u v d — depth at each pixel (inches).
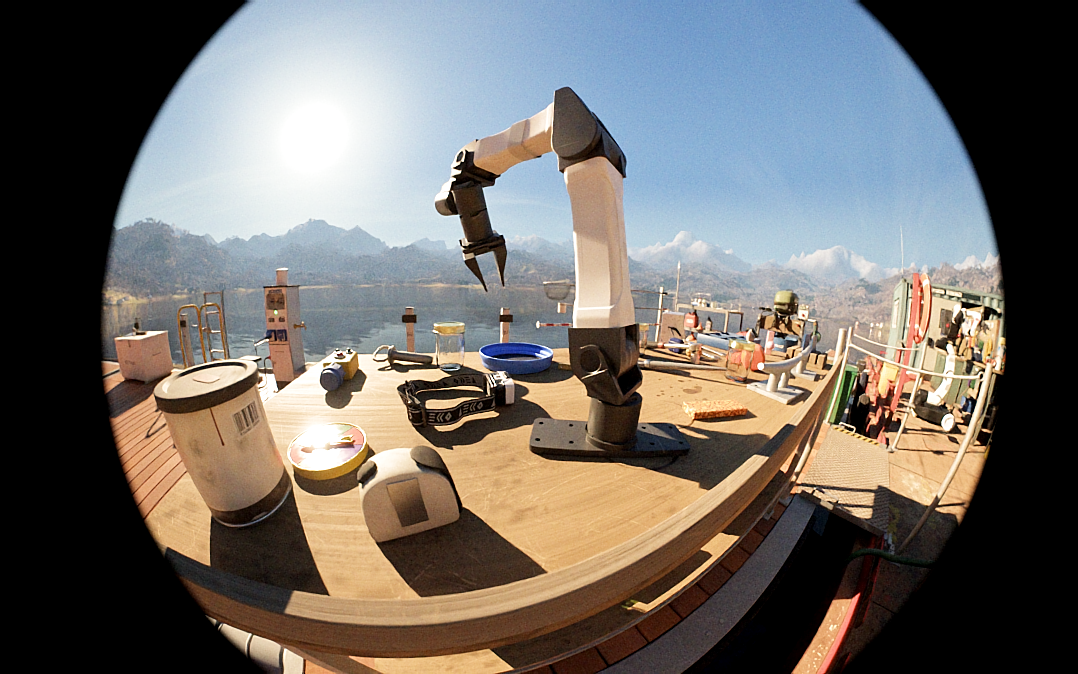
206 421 2.36
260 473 3.74
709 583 20.25
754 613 12.92
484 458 9.87
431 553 4.88
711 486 7.90
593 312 10.32
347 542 4.22
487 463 9.55
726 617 13.94
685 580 16.24
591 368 10.29
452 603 2.56
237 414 3.42
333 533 4.29
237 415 3.41
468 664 7.79
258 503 3.27
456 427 12.07
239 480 2.91
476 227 17.00
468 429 12.04
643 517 6.82
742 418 13.36
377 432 10.25
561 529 6.44
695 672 7.86
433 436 10.93
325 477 6.24
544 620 3.08
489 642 2.67
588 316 10.43
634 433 10.77
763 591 15.55
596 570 3.58
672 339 32.33
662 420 13.88
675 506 7.15
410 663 6.37
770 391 16.61
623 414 10.19
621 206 10.49
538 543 5.84
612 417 10.28
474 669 7.42
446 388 16.88
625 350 10.16
